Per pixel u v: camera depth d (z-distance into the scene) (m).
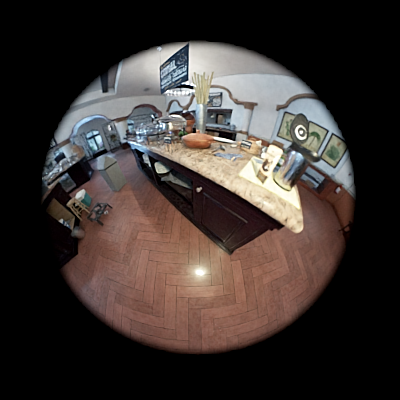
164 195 1.506
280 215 0.256
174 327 0.342
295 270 0.615
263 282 0.629
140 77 1.434
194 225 1.182
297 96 0.859
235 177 0.392
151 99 3.805
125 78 1.154
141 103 3.590
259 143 0.669
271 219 0.333
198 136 0.629
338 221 0.924
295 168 0.253
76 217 0.923
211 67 1.344
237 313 0.437
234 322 0.369
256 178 0.392
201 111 1.012
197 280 0.718
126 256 0.804
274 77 0.909
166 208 1.373
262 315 0.360
